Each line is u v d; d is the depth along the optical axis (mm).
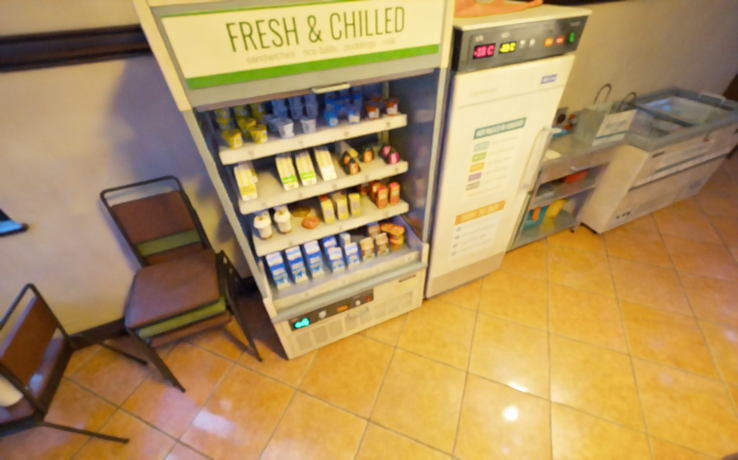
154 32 775
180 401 1771
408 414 1683
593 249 2556
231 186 1617
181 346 2026
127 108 1390
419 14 999
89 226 1622
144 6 740
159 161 1571
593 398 1712
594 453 1526
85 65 1252
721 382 1755
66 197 1502
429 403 1720
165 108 1447
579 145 2093
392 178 2021
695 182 2780
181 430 1661
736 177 3266
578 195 2684
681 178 2600
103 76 1293
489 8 1255
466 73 1189
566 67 1355
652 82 2811
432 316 2133
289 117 1519
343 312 1800
